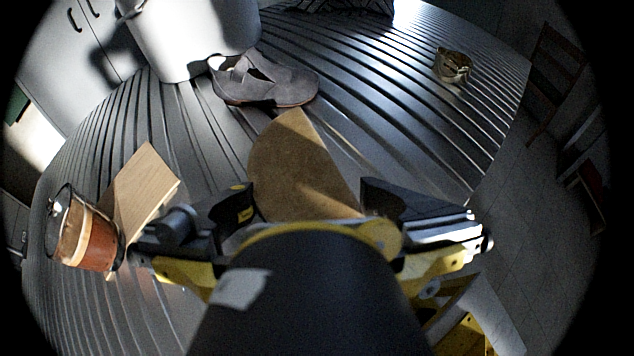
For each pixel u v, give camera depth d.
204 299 0.061
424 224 0.080
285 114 0.199
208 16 0.244
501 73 0.276
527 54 0.851
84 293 0.133
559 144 0.882
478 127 0.205
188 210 0.079
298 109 0.200
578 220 0.539
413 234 0.077
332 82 0.263
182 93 0.304
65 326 0.094
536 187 0.785
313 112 0.236
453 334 0.243
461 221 0.080
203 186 0.199
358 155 0.203
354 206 0.141
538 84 0.671
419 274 0.060
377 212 0.135
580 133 0.571
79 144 0.316
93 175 0.240
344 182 0.151
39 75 0.240
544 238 0.613
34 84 0.237
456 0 0.985
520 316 0.455
